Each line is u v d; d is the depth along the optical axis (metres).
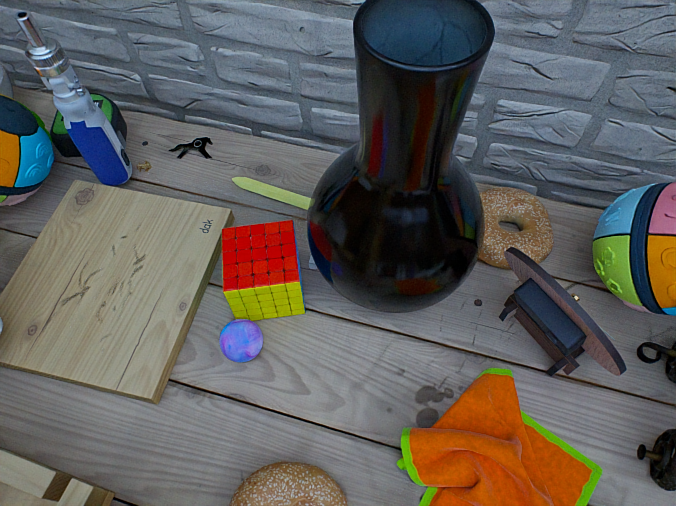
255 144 0.562
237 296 0.406
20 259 0.489
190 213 0.492
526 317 0.431
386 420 0.404
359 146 0.348
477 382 0.404
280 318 0.452
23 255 0.491
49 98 0.607
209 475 0.385
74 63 0.682
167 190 0.531
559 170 0.597
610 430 0.397
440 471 0.363
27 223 0.511
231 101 0.658
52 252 0.471
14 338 0.426
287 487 0.354
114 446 0.397
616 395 0.411
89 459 0.392
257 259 0.412
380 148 0.314
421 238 0.356
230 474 0.385
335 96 0.597
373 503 0.373
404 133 0.292
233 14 0.544
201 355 0.435
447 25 0.298
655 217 0.382
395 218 0.349
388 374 0.424
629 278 0.396
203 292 0.463
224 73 0.617
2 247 0.497
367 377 0.423
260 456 0.391
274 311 0.439
